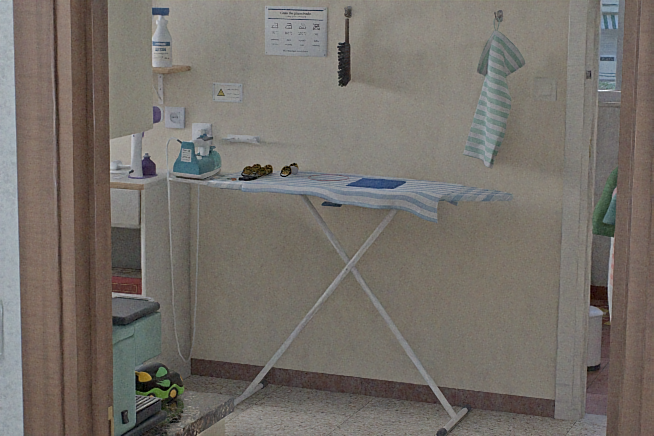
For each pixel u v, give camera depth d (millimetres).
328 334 6238
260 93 6175
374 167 6053
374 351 6178
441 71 5895
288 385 6327
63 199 2269
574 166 5756
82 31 2251
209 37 6216
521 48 5770
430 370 6106
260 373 6082
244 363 6394
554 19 5709
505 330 5969
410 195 5602
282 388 6299
